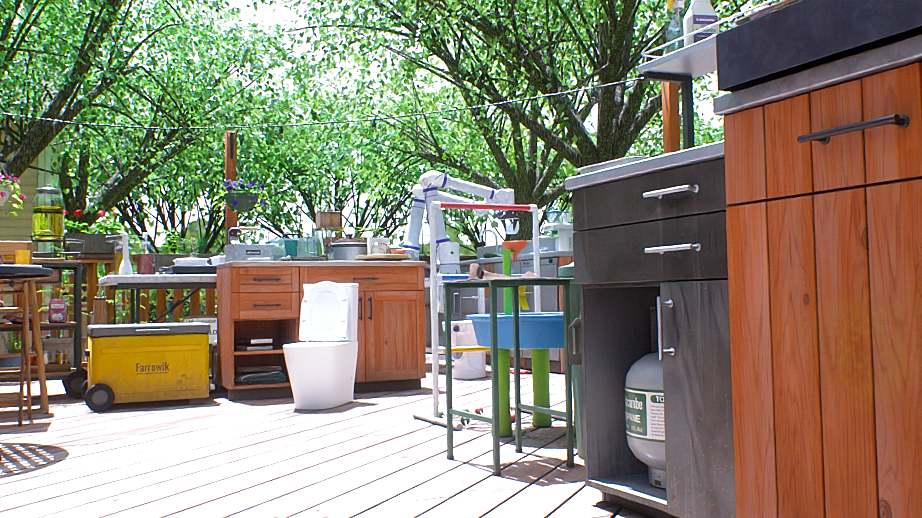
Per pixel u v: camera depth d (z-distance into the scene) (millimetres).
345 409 4688
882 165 1197
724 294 1916
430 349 7855
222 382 5378
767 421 1382
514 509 2391
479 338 3685
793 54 1289
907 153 1163
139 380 4908
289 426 4083
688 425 2020
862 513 1223
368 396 5309
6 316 5362
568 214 7403
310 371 4645
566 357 2984
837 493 1261
